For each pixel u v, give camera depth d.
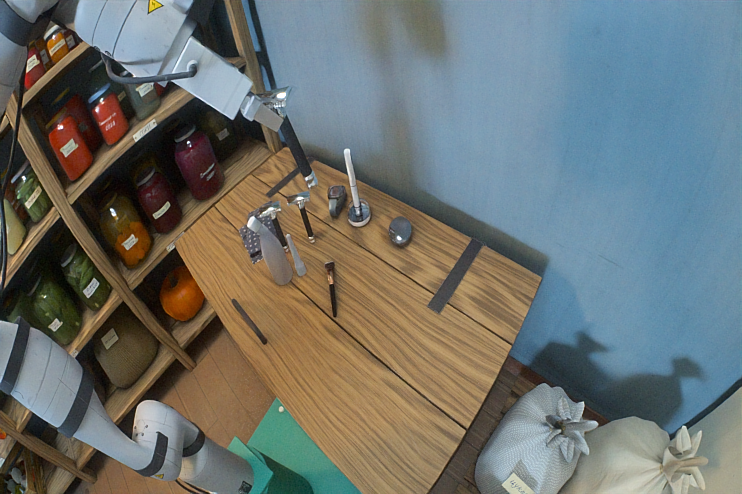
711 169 0.289
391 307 0.644
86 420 0.257
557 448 0.539
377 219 0.809
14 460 0.713
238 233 0.872
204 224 0.934
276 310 0.685
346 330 0.629
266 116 0.302
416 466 0.449
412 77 0.687
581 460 0.602
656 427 0.449
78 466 0.800
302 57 0.913
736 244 0.283
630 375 0.632
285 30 0.887
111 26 0.173
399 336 0.601
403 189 0.949
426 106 0.709
